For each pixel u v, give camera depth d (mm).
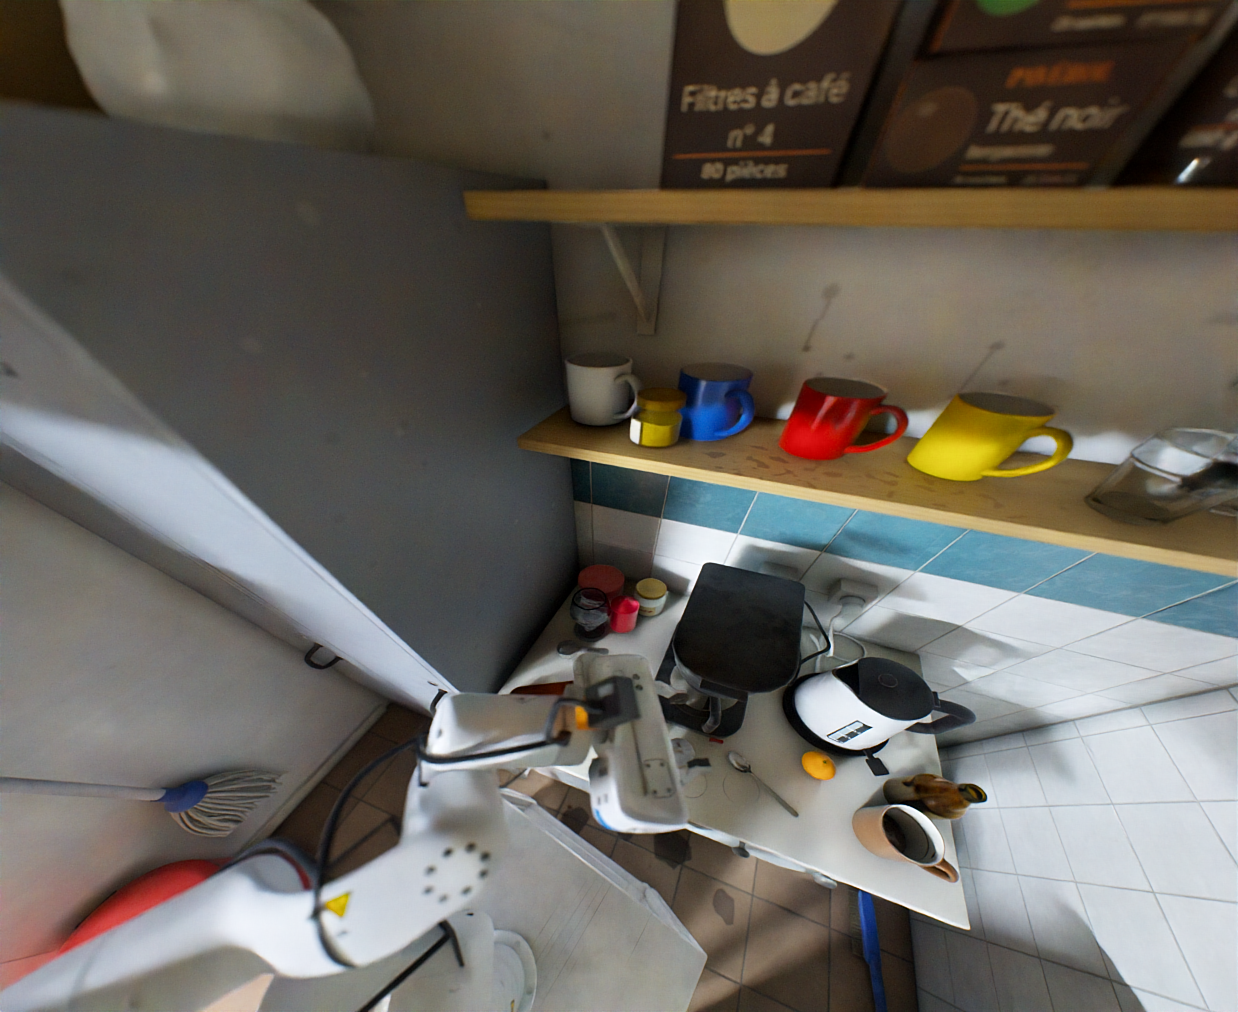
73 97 283
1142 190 199
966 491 405
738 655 543
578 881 641
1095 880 728
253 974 260
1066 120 227
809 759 667
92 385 211
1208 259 322
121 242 185
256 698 1017
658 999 545
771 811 637
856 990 984
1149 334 367
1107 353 386
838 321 439
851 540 680
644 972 564
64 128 162
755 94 264
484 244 379
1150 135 235
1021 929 814
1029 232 342
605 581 884
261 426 264
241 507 291
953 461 404
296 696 1130
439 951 392
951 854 597
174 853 968
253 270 232
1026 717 929
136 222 187
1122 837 715
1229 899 572
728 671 524
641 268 457
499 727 337
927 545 635
